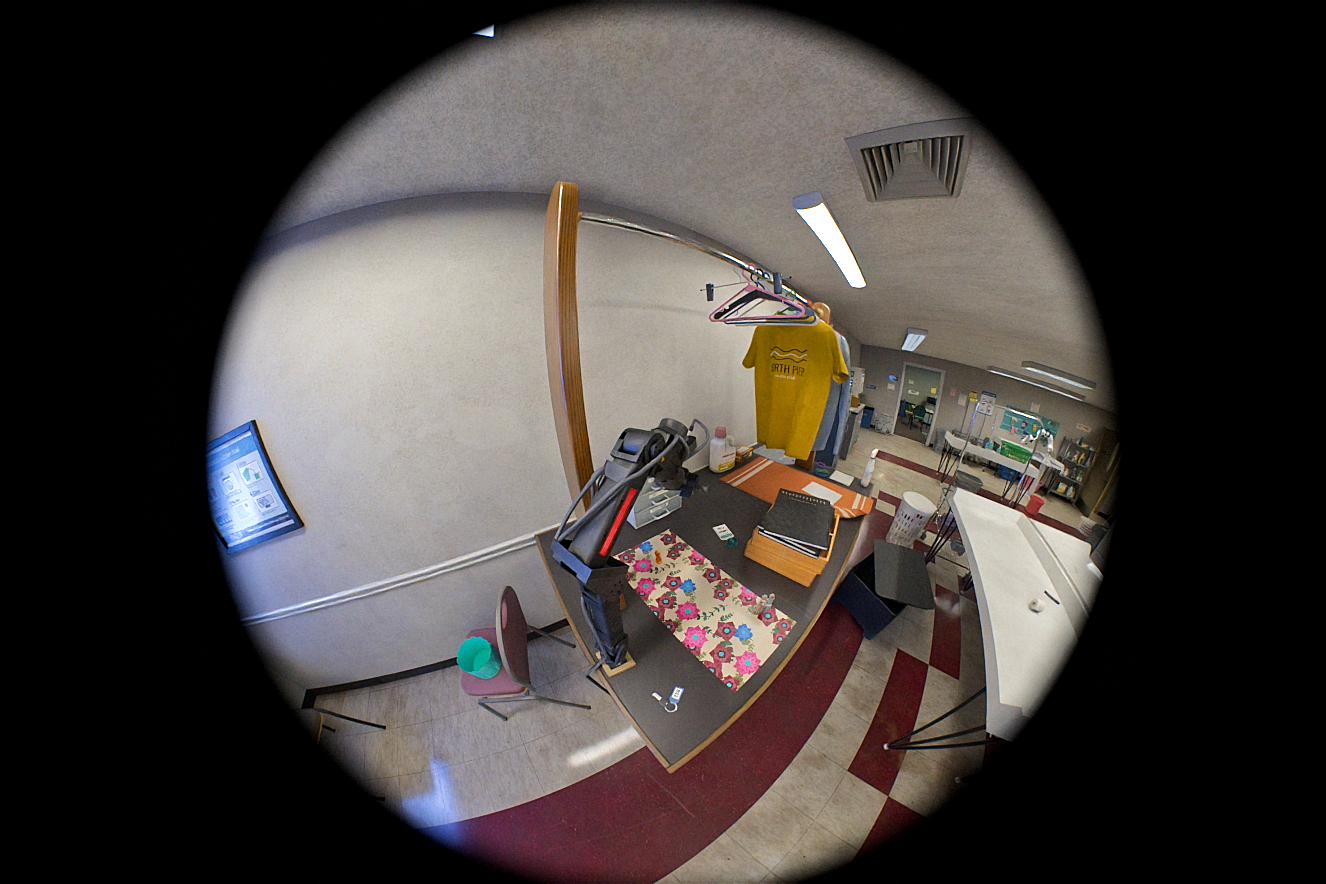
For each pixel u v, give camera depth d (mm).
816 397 885
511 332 694
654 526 1050
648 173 492
